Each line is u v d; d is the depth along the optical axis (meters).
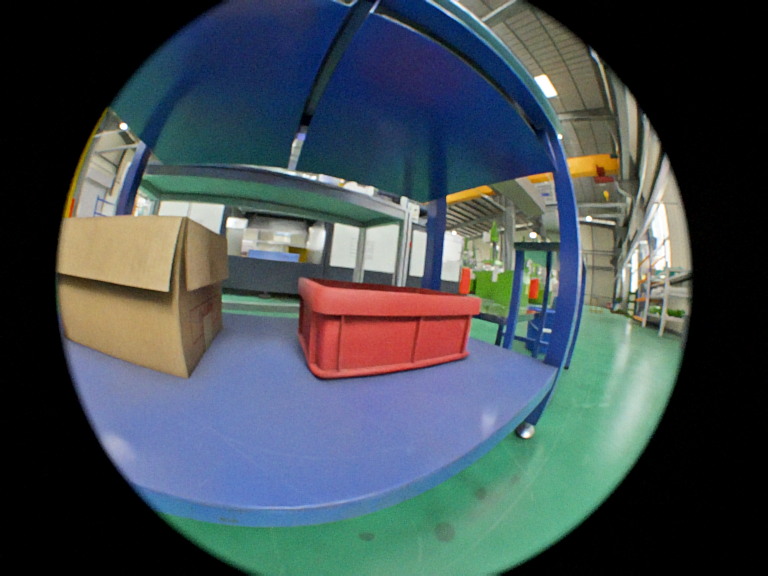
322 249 2.003
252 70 0.129
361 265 1.203
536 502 0.098
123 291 0.098
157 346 0.127
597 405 0.272
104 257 0.070
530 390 0.216
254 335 0.353
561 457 0.171
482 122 0.230
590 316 2.834
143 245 0.108
